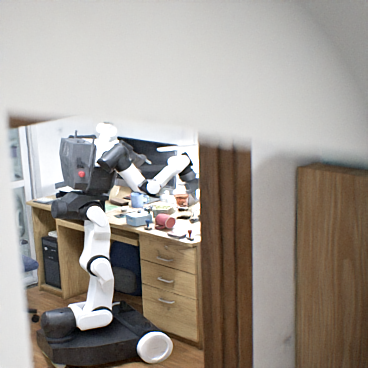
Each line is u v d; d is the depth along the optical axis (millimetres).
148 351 5015
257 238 2619
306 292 2746
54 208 4859
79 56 592
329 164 2643
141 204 5696
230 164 2477
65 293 6084
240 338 2651
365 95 439
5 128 1097
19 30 633
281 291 2754
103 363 4998
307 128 470
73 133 6301
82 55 589
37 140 6110
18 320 1178
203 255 2657
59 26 599
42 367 5082
